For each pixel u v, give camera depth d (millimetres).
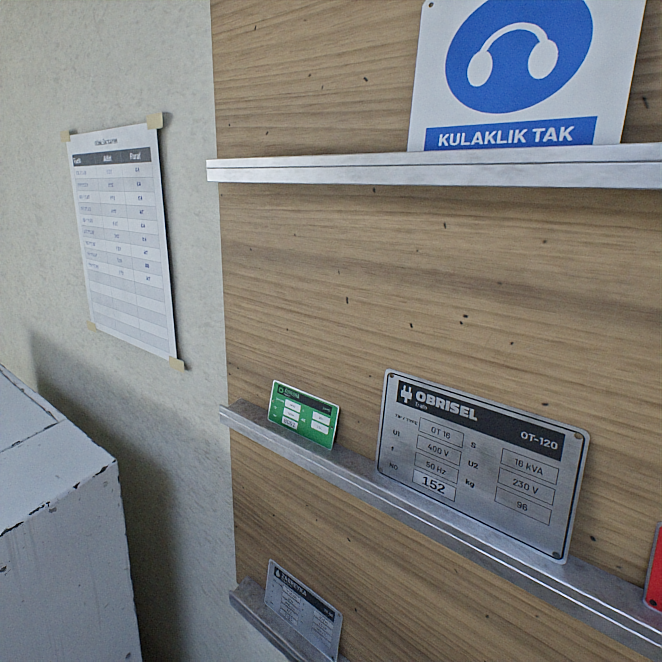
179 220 478
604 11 201
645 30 196
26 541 400
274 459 430
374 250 309
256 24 339
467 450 287
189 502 591
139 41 462
